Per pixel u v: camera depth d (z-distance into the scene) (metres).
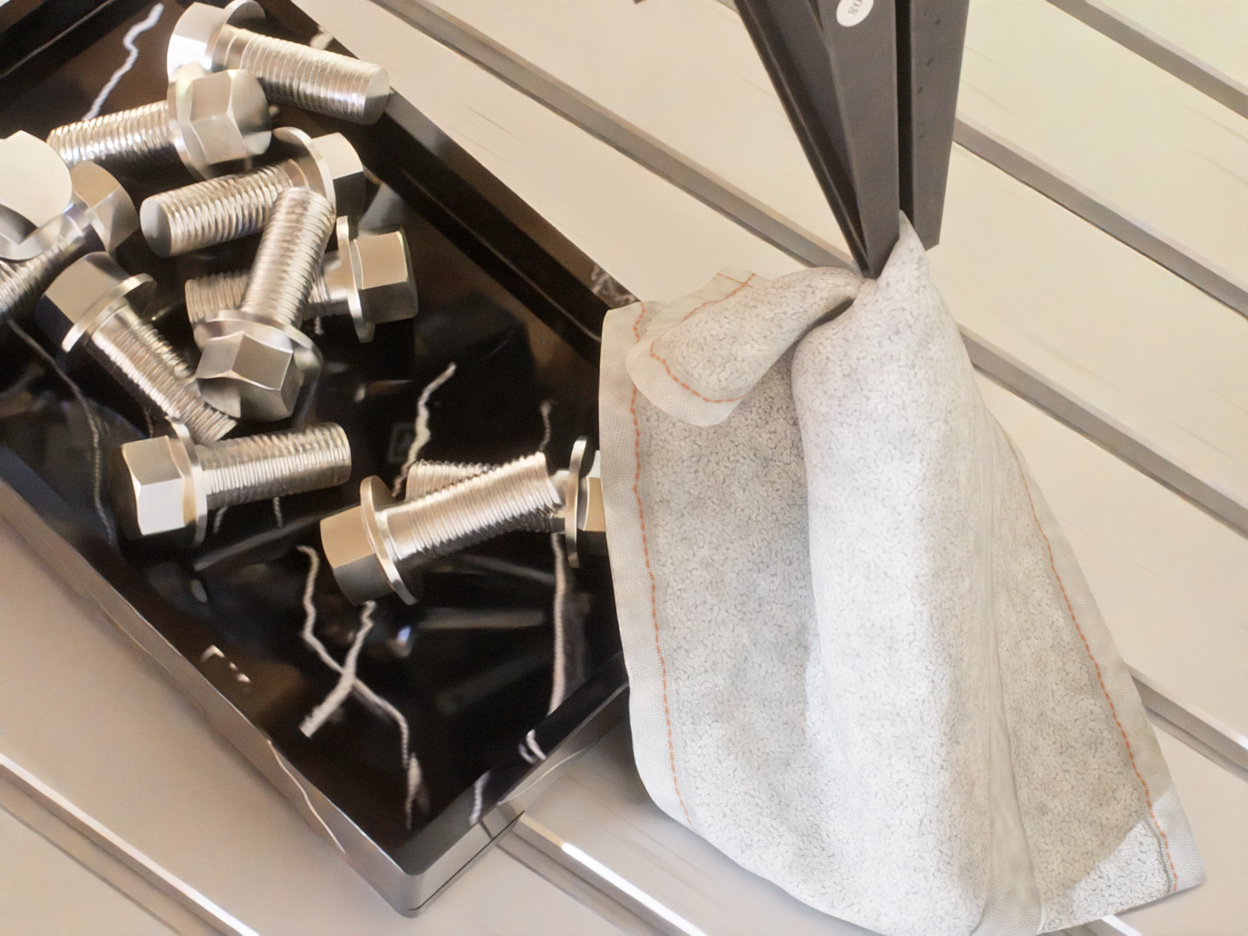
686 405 0.602
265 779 0.652
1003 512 0.687
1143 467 0.738
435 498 0.644
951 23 0.533
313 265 0.667
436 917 0.640
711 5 0.783
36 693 0.656
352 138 0.726
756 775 0.649
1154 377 0.738
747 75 0.772
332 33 0.763
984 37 0.789
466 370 0.695
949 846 0.627
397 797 0.636
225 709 0.632
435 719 0.647
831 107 0.557
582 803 0.659
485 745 0.645
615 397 0.659
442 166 0.708
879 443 0.588
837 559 0.607
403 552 0.644
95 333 0.664
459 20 0.770
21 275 0.667
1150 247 0.767
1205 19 0.802
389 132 0.717
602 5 0.778
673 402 0.603
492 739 0.646
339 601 0.659
